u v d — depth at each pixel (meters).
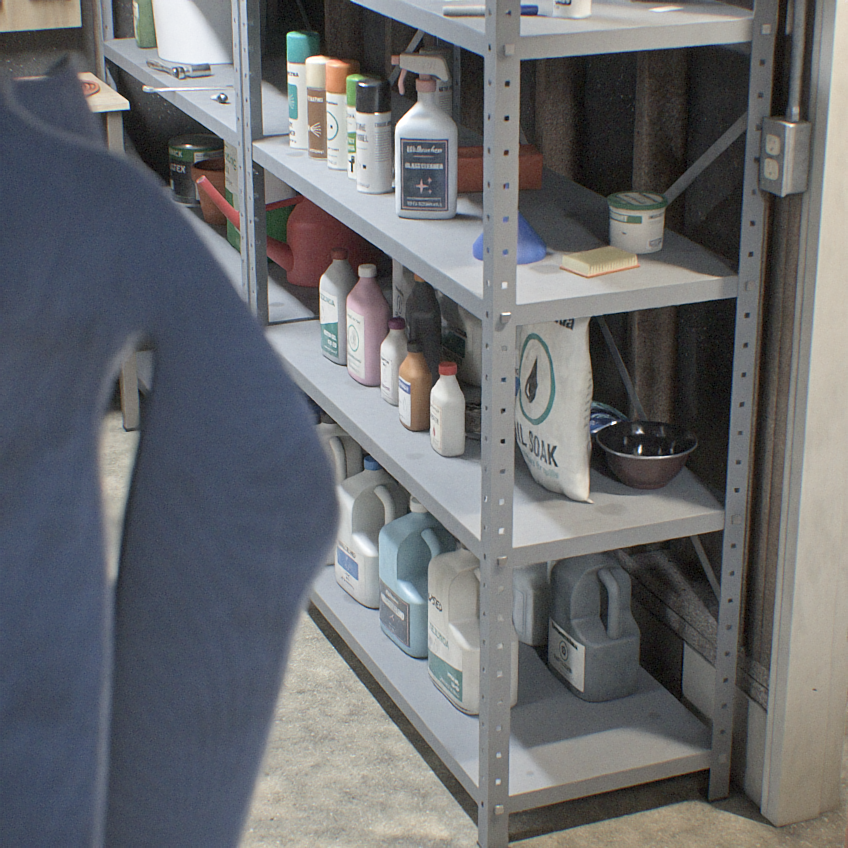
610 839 3.322
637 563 3.716
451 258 3.183
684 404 3.642
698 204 3.490
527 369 3.300
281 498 1.252
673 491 3.306
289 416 1.241
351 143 3.643
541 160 3.577
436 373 3.756
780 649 3.258
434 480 3.354
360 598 3.916
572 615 3.537
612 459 3.299
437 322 3.721
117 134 4.828
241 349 1.229
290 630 1.291
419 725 3.514
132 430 5.104
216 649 1.290
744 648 3.391
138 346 5.469
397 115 4.200
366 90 3.504
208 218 4.901
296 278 4.399
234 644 1.289
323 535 1.264
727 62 3.334
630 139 3.689
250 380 1.232
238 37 3.935
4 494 1.200
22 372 1.198
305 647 3.977
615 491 3.307
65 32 5.190
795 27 2.927
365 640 3.781
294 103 3.870
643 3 3.076
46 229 1.169
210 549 1.264
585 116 3.848
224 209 4.300
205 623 1.283
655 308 3.584
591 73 3.803
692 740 3.425
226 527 1.258
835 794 3.396
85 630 1.220
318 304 4.283
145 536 1.267
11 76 1.160
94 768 1.222
